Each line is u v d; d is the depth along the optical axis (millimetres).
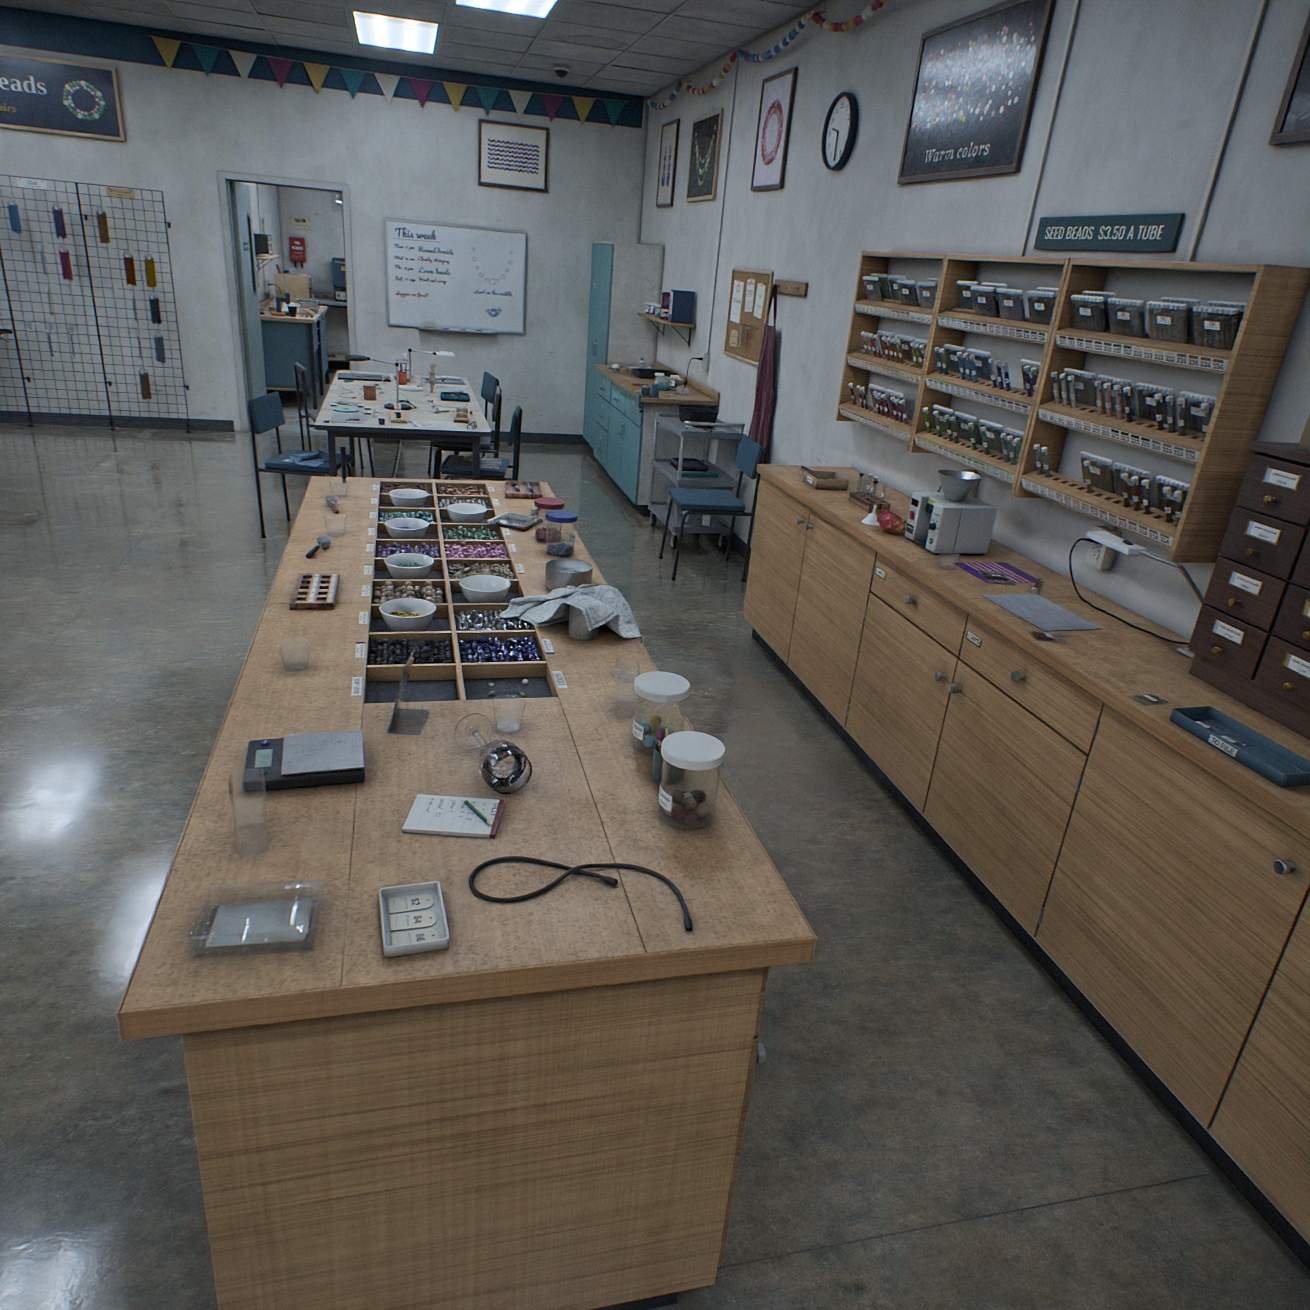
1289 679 2141
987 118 3546
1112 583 2985
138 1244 1782
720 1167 1575
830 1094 2228
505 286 8617
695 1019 1428
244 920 1290
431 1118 1378
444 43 6834
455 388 7115
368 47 7245
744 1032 1464
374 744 1768
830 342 4905
